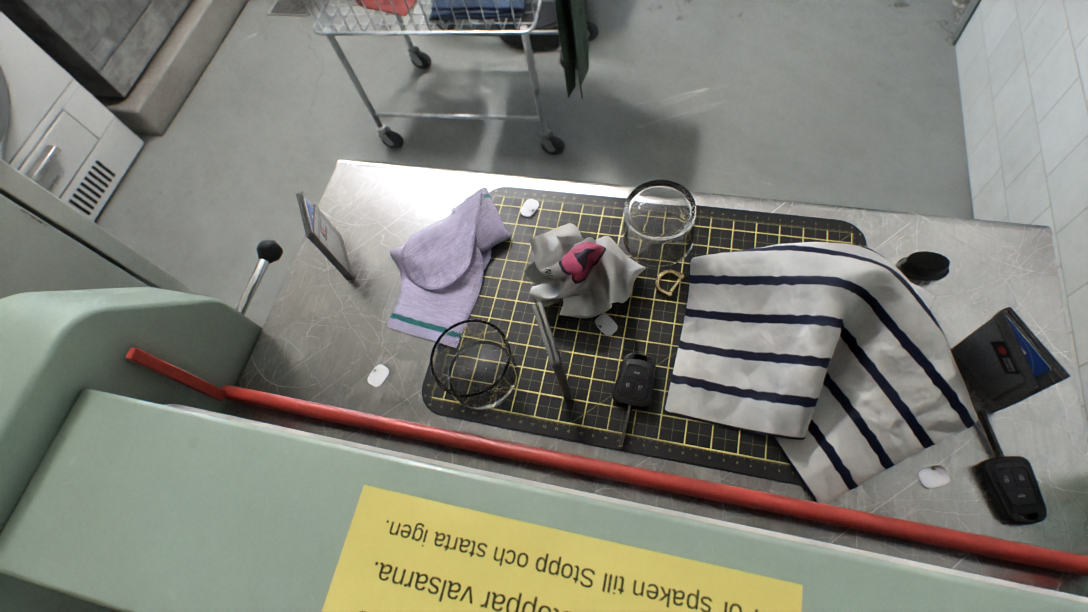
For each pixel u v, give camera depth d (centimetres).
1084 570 46.1
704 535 38.0
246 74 232.9
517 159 193.3
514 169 191.6
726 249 66.3
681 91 196.6
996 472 51.6
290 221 195.3
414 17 233.8
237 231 196.7
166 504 44.1
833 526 52.7
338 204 77.8
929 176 169.0
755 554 37.1
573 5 158.6
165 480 45.0
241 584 40.7
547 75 208.7
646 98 197.3
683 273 65.8
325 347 68.4
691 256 66.6
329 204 78.1
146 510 44.1
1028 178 137.3
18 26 189.5
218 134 219.5
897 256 63.4
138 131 223.0
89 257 70.3
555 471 58.4
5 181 60.5
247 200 202.4
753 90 192.4
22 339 47.9
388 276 71.6
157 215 205.3
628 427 59.0
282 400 62.6
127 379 54.3
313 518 42.1
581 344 63.7
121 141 212.4
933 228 64.3
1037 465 52.5
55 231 66.1
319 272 73.3
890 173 171.2
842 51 194.6
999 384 52.7
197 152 216.8
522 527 39.7
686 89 196.7
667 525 38.6
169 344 58.3
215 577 41.2
